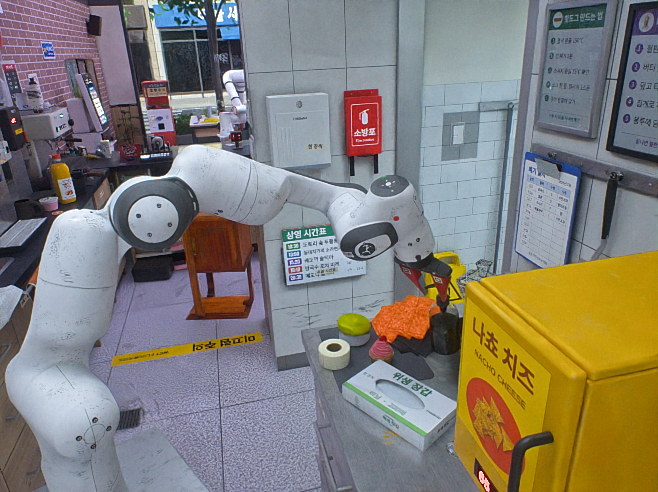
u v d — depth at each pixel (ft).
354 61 7.249
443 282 3.324
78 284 2.289
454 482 3.062
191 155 2.467
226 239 9.951
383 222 2.912
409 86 7.522
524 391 1.748
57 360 2.490
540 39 4.213
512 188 4.894
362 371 3.918
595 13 3.543
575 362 1.568
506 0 7.465
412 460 3.237
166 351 9.694
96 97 16.915
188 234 9.905
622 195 3.567
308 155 7.216
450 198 8.490
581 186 3.961
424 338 4.416
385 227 2.909
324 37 7.025
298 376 8.784
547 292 1.957
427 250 3.138
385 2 7.052
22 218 8.271
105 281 2.380
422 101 7.728
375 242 2.937
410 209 2.899
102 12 22.952
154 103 24.841
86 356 2.622
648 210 3.365
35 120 10.109
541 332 1.726
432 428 3.320
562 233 4.149
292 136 7.056
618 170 3.524
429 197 8.383
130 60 23.951
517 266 4.993
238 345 9.789
